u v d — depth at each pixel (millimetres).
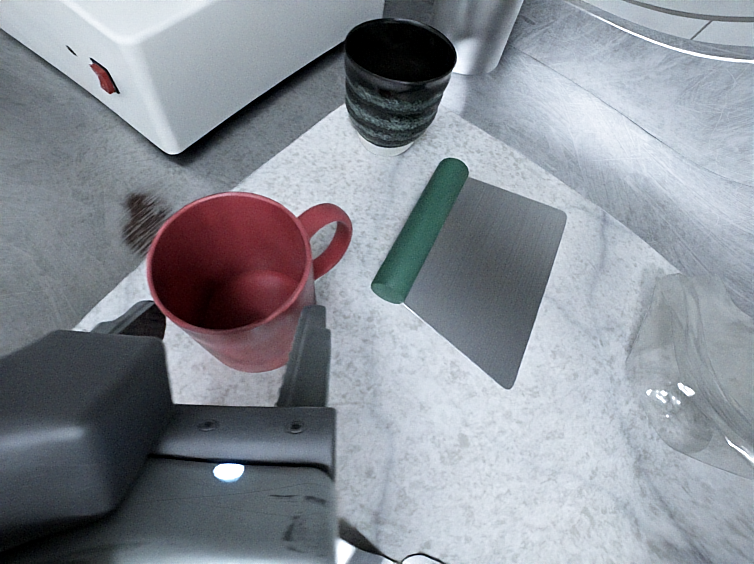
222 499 68
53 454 55
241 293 281
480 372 278
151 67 262
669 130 432
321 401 120
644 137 448
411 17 496
